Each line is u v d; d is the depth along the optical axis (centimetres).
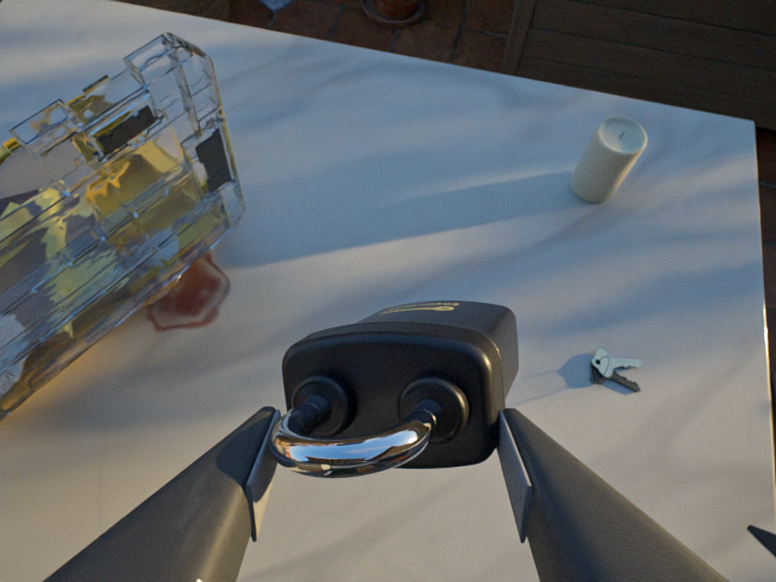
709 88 146.0
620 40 139.7
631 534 9.5
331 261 56.7
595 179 57.0
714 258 57.7
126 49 69.1
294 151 62.7
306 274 56.0
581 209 60.0
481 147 63.5
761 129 162.3
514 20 141.3
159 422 49.4
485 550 45.4
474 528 46.1
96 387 50.7
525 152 63.3
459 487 47.5
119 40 69.8
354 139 63.6
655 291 55.9
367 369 14.2
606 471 48.3
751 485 48.0
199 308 54.2
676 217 59.8
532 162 62.7
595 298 55.5
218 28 71.0
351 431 14.7
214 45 69.7
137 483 47.2
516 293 55.5
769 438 49.8
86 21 71.1
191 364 51.8
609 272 56.8
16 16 71.3
